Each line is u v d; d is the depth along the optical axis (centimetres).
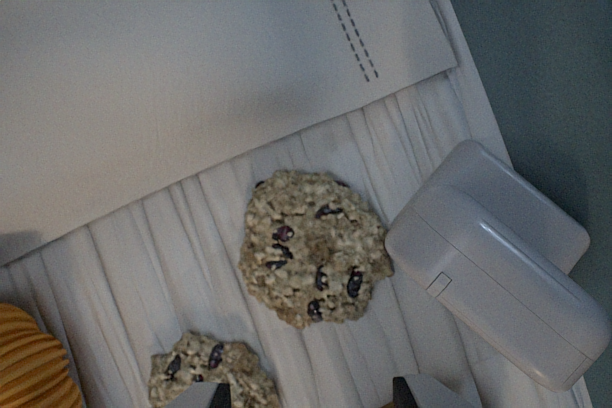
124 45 25.6
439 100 28.6
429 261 14.5
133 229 34.2
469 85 28.1
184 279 33.6
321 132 30.4
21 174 29.1
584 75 26.9
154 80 26.1
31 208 30.6
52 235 33.8
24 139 28.0
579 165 27.4
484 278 14.2
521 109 27.8
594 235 27.6
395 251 15.2
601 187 27.3
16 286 37.2
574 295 14.0
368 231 29.2
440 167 27.7
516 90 27.8
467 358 29.7
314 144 30.6
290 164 31.0
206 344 32.8
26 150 28.3
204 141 29.3
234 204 32.2
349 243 29.2
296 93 27.5
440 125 28.7
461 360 29.8
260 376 32.2
